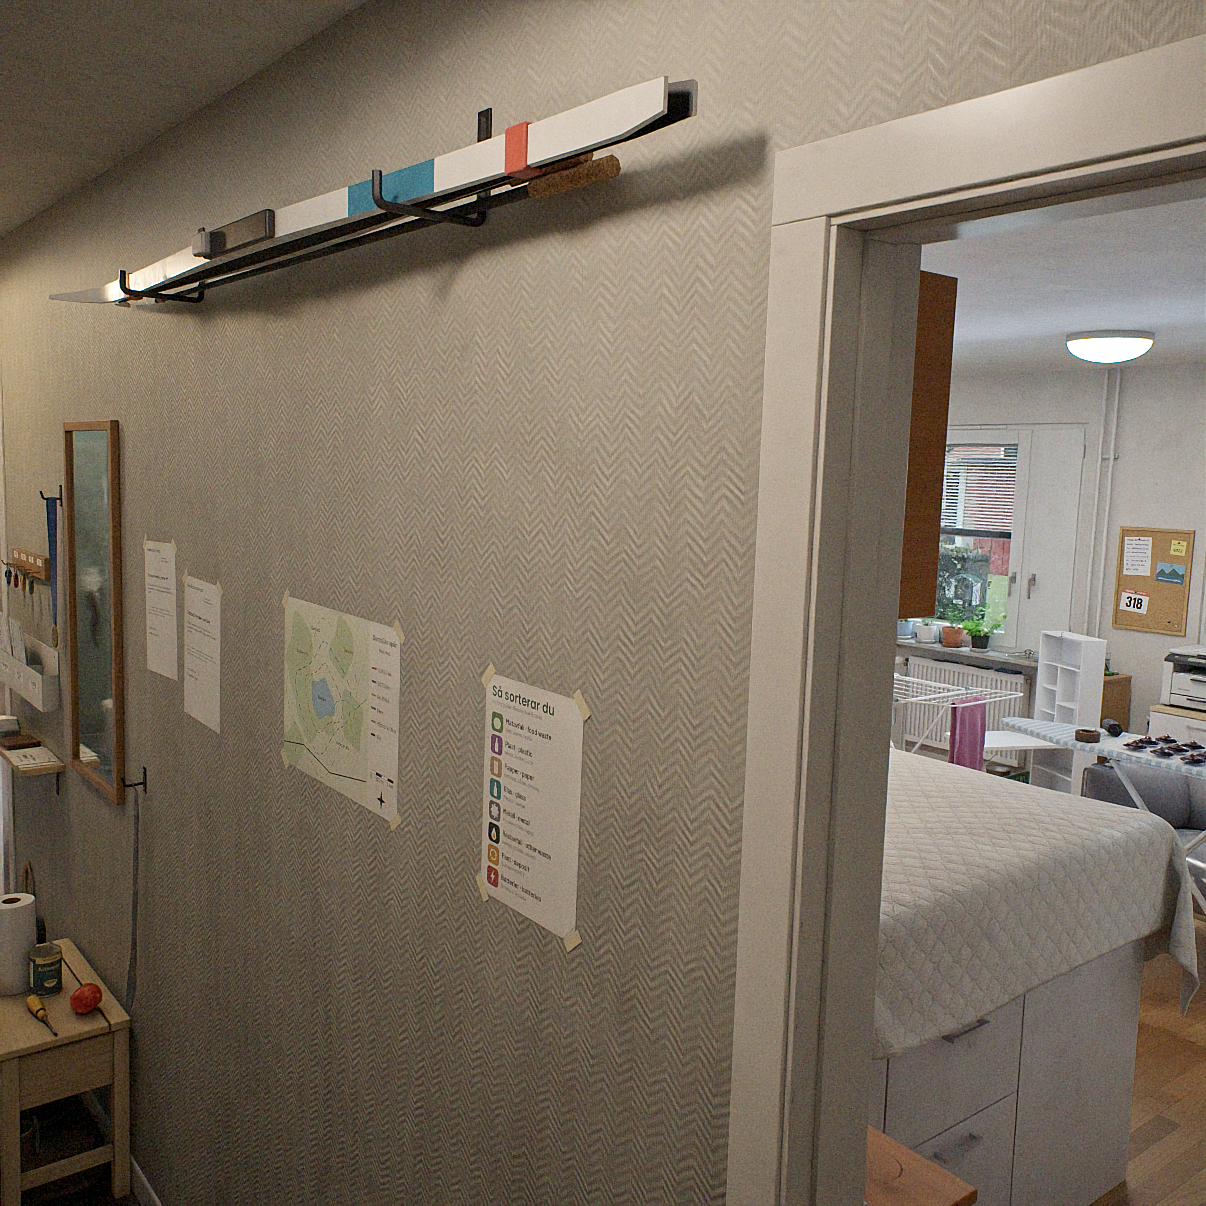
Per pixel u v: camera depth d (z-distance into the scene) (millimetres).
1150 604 6273
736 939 1142
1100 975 2847
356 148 1699
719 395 1124
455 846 1569
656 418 1199
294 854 2009
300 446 1909
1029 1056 2671
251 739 2144
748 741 1104
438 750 1594
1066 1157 2836
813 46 1012
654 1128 1258
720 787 1149
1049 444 6722
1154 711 5766
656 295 1190
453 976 1590
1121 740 4239
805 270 1021
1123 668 6420
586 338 1287
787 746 1064
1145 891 2856
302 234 1594
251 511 2091
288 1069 2073
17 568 3388
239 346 2097
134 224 2540
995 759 6963
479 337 1461
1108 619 6474
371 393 1701
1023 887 2493
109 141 2436
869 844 1127
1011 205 907
